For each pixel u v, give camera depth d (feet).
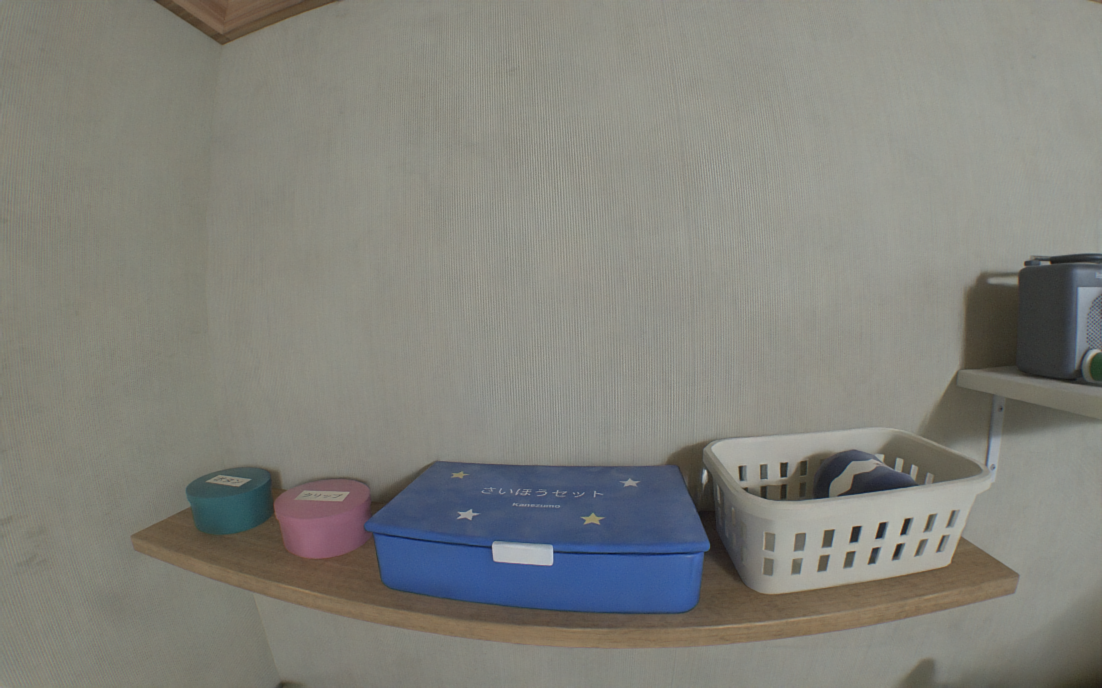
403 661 1.497
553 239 1.299
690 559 0.777
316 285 1.434
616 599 0.810
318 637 1.561
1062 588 1.036
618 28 1.220
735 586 0.862
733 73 1.174
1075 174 0.959
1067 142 0.956
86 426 0.975
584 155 1.268
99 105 0.968
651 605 0.796
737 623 0.736
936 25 1.024
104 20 0.915
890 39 1.066
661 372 1.274
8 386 0.744
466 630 0.822
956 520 0.702
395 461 1.428
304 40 1.393
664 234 1.247
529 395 1.340
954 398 1.114
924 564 0.732
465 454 1.385
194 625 1.250
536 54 1.267
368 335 1.413
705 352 1.250
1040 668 1.056
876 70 1.088
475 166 1.321
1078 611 1.019
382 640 1.504
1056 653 1.040
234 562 0.966
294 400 1.480
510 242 1.319
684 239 1.239
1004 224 1.040
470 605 0.875
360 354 1.422
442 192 1.343
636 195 1.252
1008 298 1.055
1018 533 1.076
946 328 1.109
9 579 0.666
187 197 1.400
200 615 1.291
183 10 1.179
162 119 1.231
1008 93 0.992
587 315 1.298
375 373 1.417
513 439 1.357
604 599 0.814
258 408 1.512
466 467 1.290
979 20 0.985
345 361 1.433
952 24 1.011
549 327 1.318
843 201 1.148
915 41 1.048
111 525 1.011
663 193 1.239
